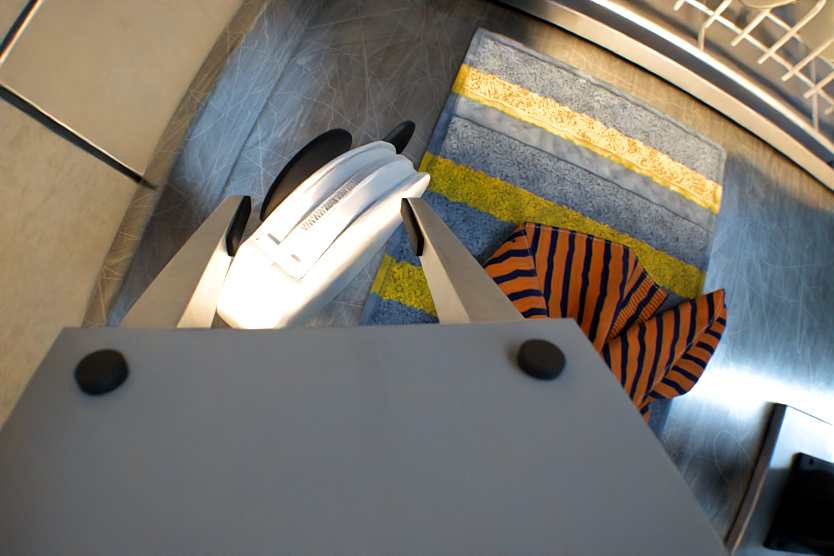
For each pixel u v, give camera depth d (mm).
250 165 234
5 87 87
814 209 266
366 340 50
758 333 248
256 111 229
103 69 122
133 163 162
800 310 254
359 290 231
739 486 235
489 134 242
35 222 118
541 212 239
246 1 182
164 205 176
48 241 127
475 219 236
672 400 233
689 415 238
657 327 222
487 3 259
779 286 254
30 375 135
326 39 246
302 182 126
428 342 51
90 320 160
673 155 252
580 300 227
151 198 168
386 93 245
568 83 251
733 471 236
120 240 165
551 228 236
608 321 209
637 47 241
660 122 254
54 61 100
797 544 211
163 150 171
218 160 210
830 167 262
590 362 50
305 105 240
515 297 217
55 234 130
